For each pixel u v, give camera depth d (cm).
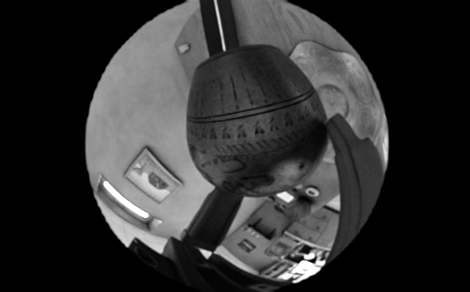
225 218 7.0
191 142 5.2
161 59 31.4
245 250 140.2
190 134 5.1
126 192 33.8
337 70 5.6
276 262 78.3
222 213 7.1
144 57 21.4
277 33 8.7
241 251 139.9
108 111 16.3
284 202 61.6
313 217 114.9
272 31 8.8
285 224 168.3
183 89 51.2
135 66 20.2
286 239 112.2
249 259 114.7
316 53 6.0
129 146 36.0
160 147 52.7
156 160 50.3
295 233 107.7
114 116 22.1
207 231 5.5
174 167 63.1
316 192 27.1
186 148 66.1
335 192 20.0
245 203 157.4
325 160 15.5
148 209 49.6
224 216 7.0
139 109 35.8
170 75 41.4
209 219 6.2
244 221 200.8
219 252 120.3
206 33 12.4
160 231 58.5
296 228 115.3
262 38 11.6
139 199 43.4
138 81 27.8
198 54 26.4
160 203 56.7
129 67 16.6
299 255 76.9
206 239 5.1
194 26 13.9
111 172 23.3
